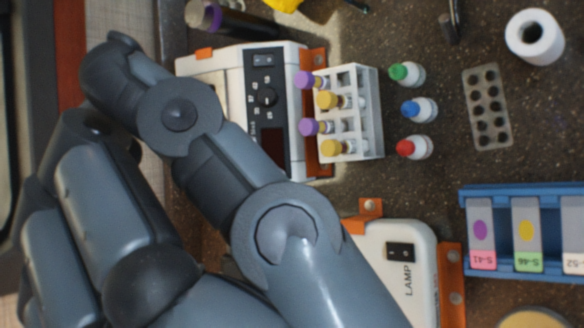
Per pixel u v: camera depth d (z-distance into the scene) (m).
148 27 0.747
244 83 0.614
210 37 0.759
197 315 0.081
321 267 0.089
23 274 0.127
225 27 0.593
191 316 0.081
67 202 0.101
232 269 0.487
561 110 0.479
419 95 0.564
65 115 0.110
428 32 0.554
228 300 0.084
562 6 0.472
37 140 0.590
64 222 0.115
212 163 0.096
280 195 0.094
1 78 0.596
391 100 0.585
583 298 0.476
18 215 0.121
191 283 0.088
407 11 0.567
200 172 0.097
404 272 0.532
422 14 0.557
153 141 0.098
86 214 0.095
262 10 0.695
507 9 0.503
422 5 0.556
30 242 0.112
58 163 0.109
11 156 0.599
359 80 0.605
